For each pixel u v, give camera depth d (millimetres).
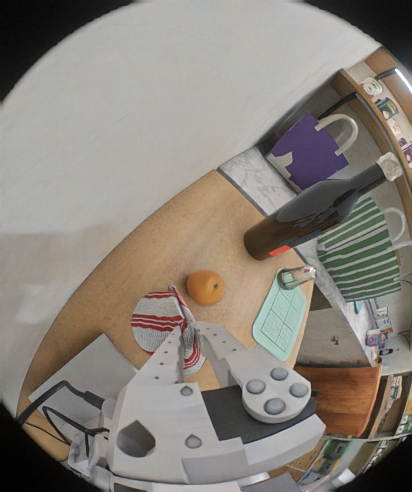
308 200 195
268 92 152
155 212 239
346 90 247
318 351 931
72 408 67
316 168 465
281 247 260
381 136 286
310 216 198
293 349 293
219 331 93
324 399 785
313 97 424
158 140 101
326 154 406
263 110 222
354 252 385
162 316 130
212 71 62
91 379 104
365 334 674
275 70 96
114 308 165
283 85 152
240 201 358
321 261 488
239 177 395
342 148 356
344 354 801
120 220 155
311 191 193
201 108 102
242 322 253
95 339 137
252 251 300
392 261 308
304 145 429
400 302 804
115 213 133
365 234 331
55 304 108
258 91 133
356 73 184
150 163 121
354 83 168
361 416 389
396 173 97
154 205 221
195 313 219
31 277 57
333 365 1055
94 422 67
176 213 259
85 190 73
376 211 321
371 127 317
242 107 154
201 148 188
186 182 270
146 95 52
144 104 57
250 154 493
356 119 381
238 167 413
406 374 489
